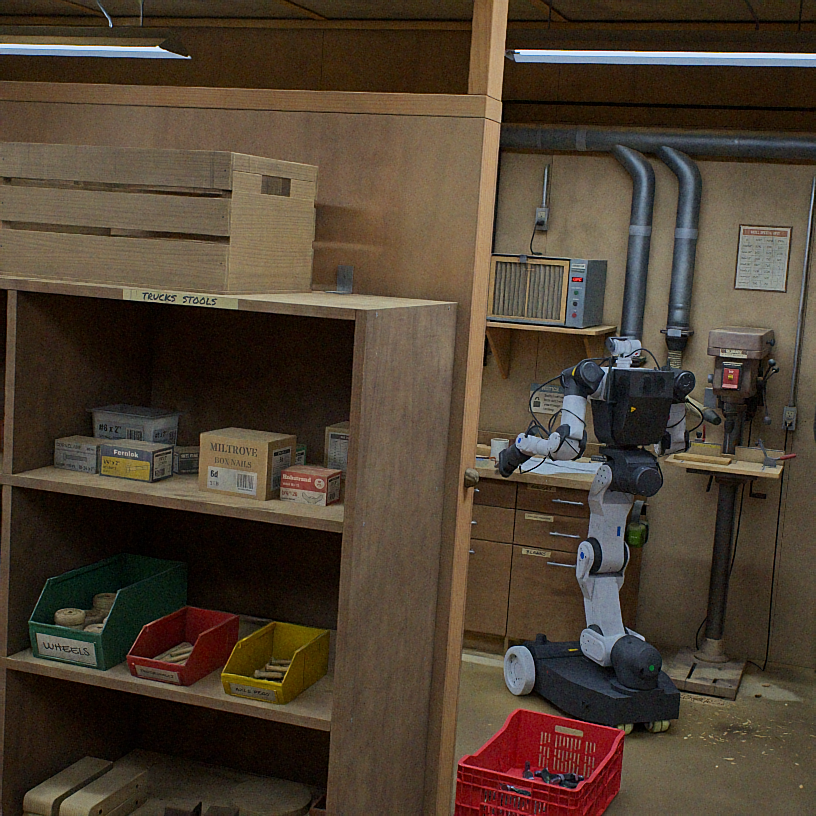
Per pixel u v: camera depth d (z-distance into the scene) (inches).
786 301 236.67
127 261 83.85
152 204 82.74
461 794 165.40
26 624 89.01
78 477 86.26
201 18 269.51
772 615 243.01
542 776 180.73
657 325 244.75
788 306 236.64
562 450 200.03
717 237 239.57
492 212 94.83
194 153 81.25
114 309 95.09
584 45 190.14
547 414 253.45
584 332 229.31
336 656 79.14
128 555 96.37
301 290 90.74
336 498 83.66
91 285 82.39
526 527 231.42
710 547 245.56
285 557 98.78
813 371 236.32
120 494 83.11
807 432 237.71
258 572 99.66
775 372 227.58
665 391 201.44
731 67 235.88
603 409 204.21
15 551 86.97
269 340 97.44
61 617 87.47
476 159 91.22
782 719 213.84
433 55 253.97
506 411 256.13
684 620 248.55
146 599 89.86
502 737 180.00
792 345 237.08
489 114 91.50
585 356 249.85
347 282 95.21
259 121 96.39
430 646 94.89
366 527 79.92
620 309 246.75
